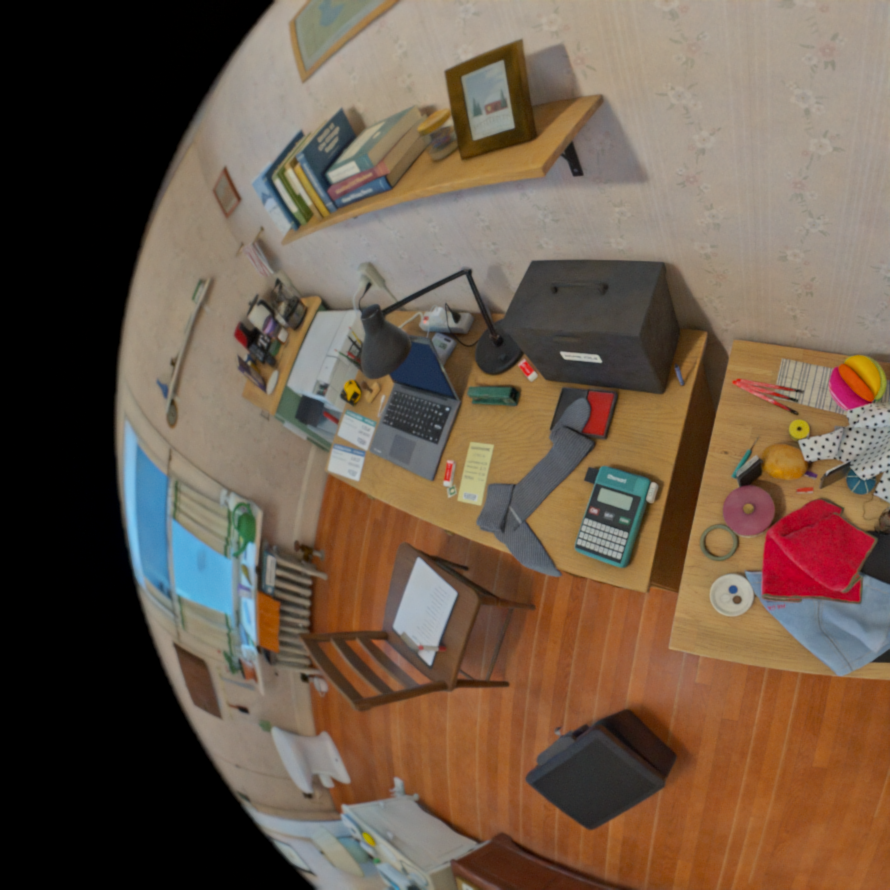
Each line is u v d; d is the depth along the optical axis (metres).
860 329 1.055
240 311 0.911
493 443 1.026
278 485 1.350
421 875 0.491
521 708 1.412
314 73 0.281
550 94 0.552
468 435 1.035
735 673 1.496
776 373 1.093
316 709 1.194
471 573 1.622
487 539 0.937
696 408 1.232
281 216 0.689
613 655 1.518
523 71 0.423
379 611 1.520
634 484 0.941
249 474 1.100
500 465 1.005
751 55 0.485
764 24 0.432
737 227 0.825
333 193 0.482
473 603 1.159
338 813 0.792
